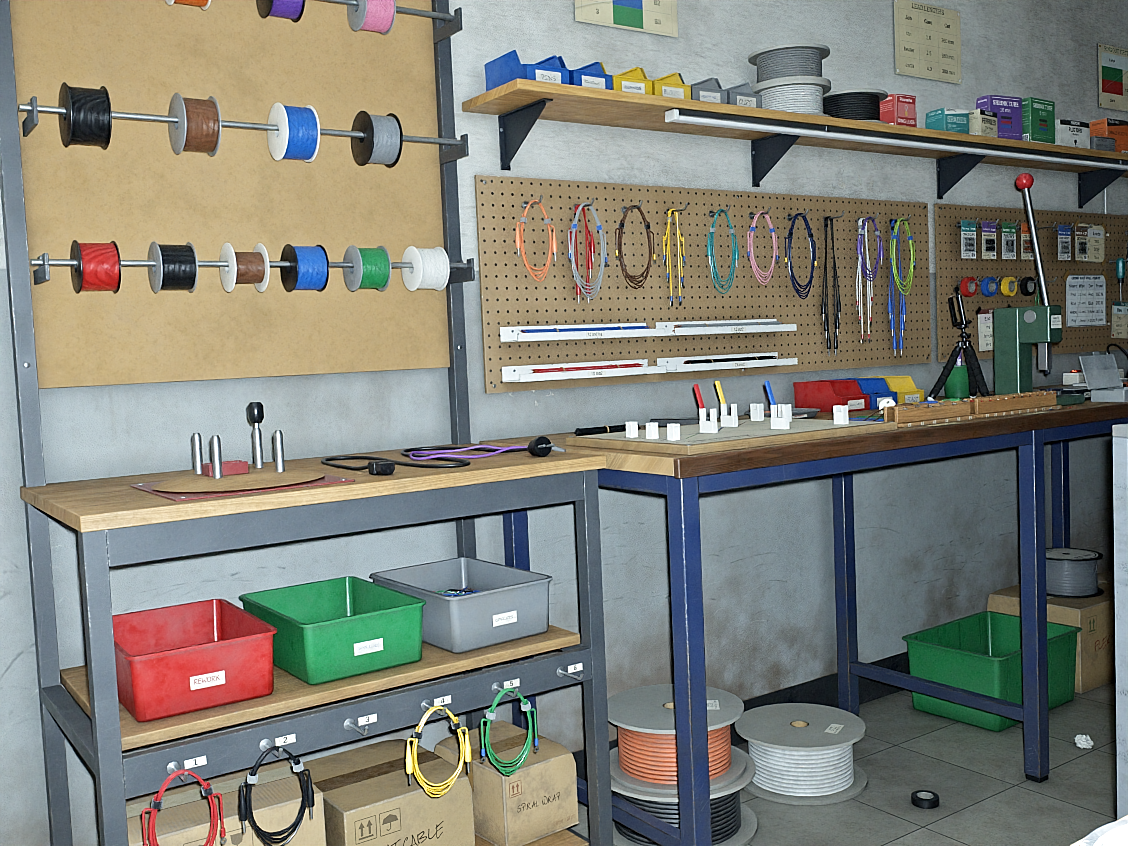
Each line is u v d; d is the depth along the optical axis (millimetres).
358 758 1976
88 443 1874
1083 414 2463
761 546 2803
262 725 1575
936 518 3211
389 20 2013
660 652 2619
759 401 2785
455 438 2251
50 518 1843
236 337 1993
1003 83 3341
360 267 1984
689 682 1848
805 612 2903
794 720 2564
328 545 2129
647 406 2576
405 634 1772
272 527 1572
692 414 2657
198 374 1956
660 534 2609
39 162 1799
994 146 2971
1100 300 3659
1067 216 3537
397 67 2162
